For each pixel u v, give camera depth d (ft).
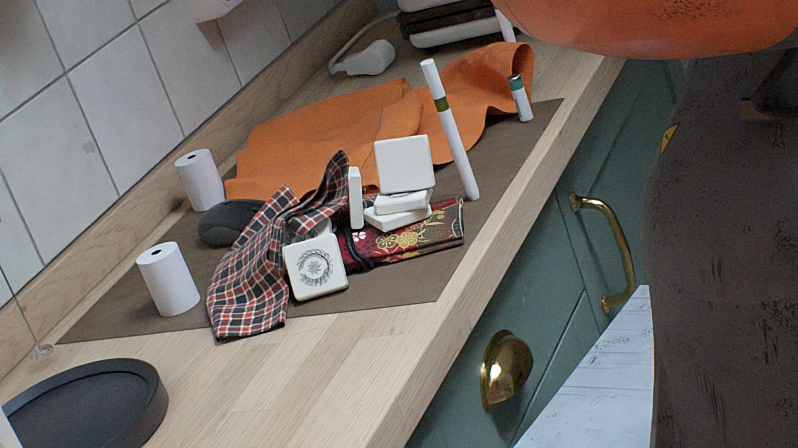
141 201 4.910
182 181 4.920
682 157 2.343
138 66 5.036
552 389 4.342
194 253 4.581
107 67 4.870
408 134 4.721
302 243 3.915
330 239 3.901
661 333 2.449
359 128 5.104
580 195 4.804
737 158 2.238
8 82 4.393
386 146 3.999
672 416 2.543
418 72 5.616
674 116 2.440
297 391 3.447
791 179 2.169
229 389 3.584
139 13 5.078
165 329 4.081
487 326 3.958
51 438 3.545
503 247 3.953
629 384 3.095
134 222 4.858
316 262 3.899
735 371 2.285
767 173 2.192
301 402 3.387
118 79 4.920
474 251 3.852
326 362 3.540
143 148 5.003
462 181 4.152
